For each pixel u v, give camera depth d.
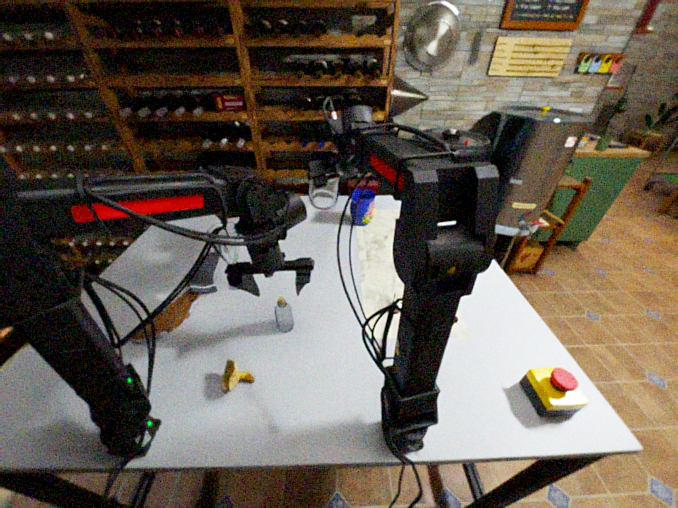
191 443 0.439
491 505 0.786
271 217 0.404
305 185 1.804
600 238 2.538
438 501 1.019
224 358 0.566
